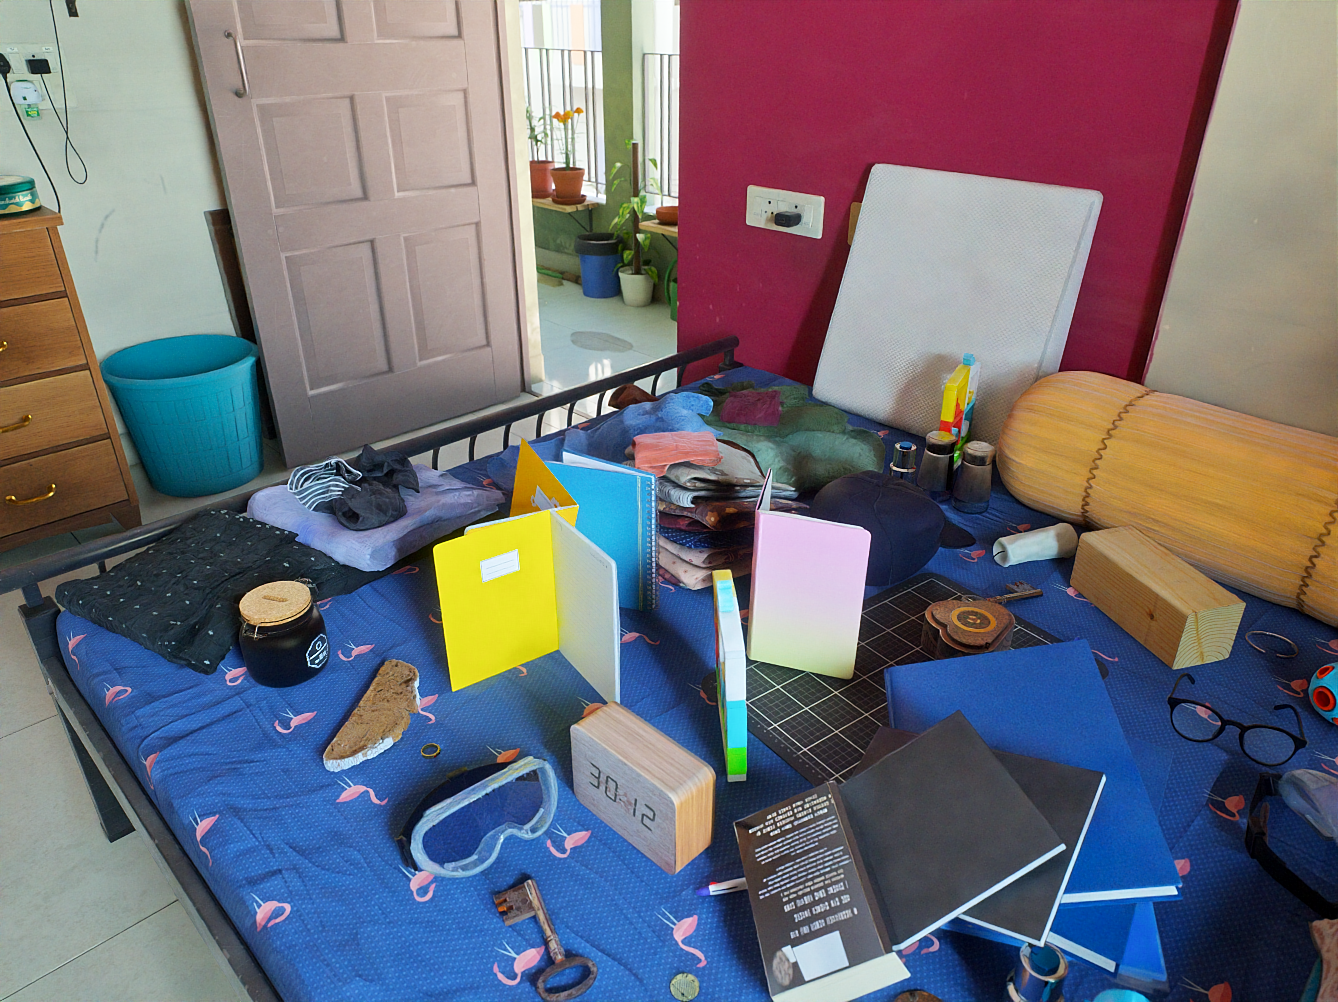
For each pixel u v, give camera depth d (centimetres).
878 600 132.1
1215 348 150.6
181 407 244.0
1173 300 152.7
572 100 441.4
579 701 113.1
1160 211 153.9
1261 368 146.8
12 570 130.7
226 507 148.6
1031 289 165.2
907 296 181.6
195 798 99.2
